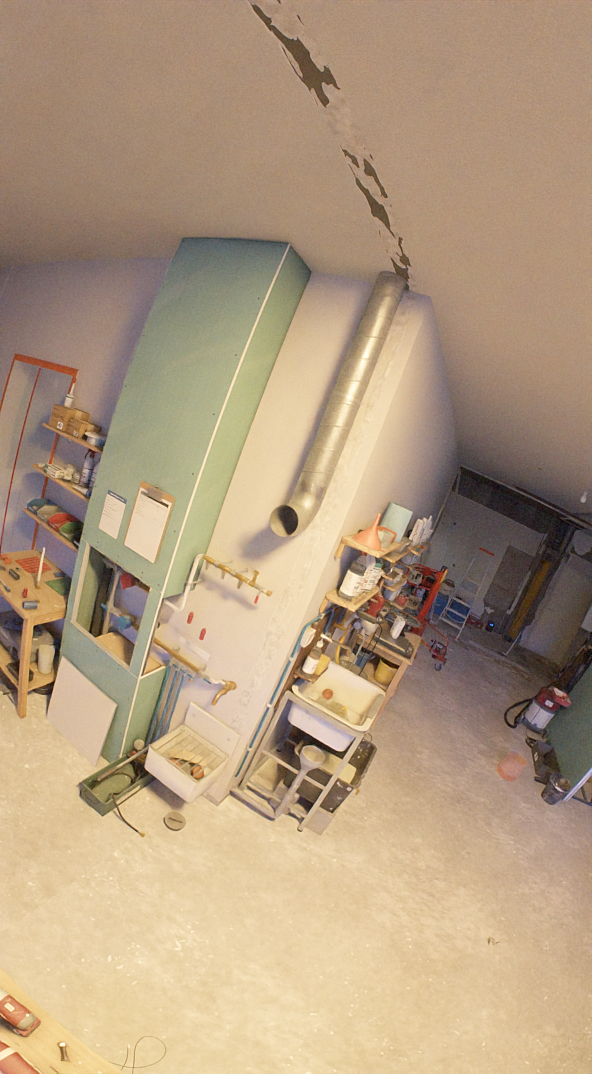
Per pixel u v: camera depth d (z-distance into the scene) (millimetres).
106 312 2325
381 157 762
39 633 2551
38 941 1058
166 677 2219
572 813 3049
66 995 875
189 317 1729
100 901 1395
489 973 1378
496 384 2242
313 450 1685
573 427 2203
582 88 263
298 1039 967
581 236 690
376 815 2598
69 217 1640
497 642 8077
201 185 1166
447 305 1540
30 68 453
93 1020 814
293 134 764
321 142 772
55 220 1696
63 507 2594
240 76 551
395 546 2222
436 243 1099
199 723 2206
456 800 2967
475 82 385
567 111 341
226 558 2066
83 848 1633
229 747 2134
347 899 1846
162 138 873
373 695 2600
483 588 8873
